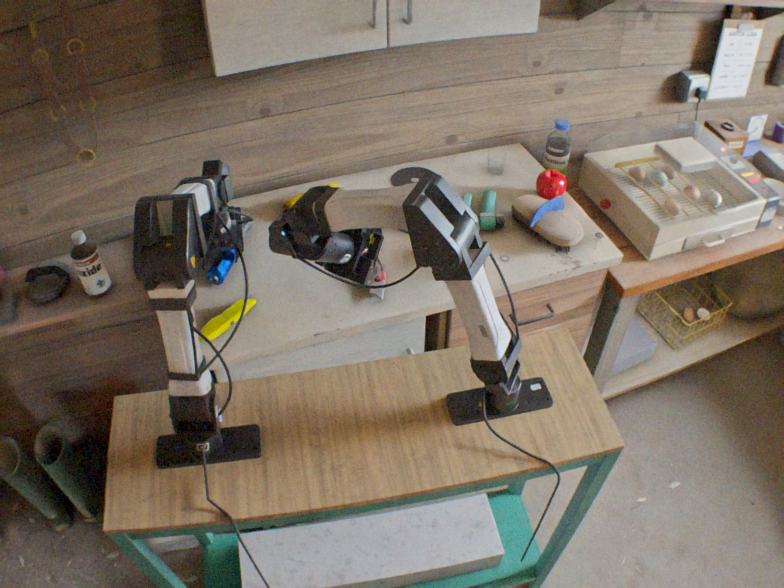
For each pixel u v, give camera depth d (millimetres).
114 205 1434
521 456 1054
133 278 1392
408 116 1549
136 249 869
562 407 1126
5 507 1812
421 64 1454
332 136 1518
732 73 1719
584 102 1693
